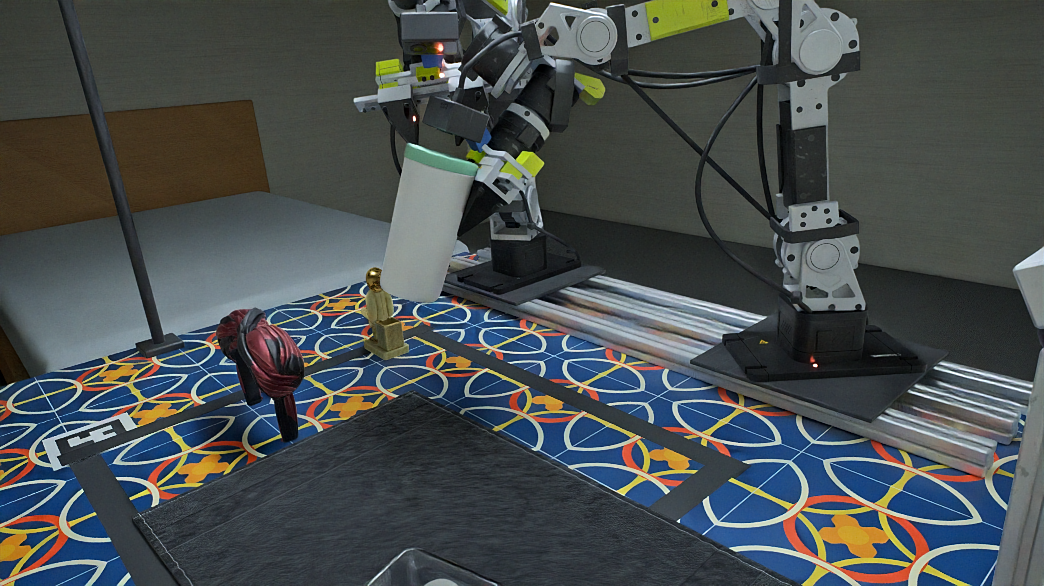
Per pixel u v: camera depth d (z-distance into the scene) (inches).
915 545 23.74
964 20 122.69
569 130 200.10
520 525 25.72
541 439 31.59
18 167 126.85
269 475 30.00
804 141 29.94
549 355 40.21
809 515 25.50
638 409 33.61
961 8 122.55
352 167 173.45
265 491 28.89
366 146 174.83
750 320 40.19
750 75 154.53
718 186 168.33
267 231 114.42
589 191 200.83
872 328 36.49
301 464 30.65
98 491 30.06
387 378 38.72
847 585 22.22
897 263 142.19
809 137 29.86
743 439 30.53
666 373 37.06
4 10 122.58
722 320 41.85
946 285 132.02
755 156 158.94
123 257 103.92
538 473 28.79
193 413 36.27
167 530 26.90
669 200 180.39
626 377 36.92
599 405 34.21
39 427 36.02
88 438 34.54
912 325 115.58
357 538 25.64
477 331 44.42
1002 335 109.81
